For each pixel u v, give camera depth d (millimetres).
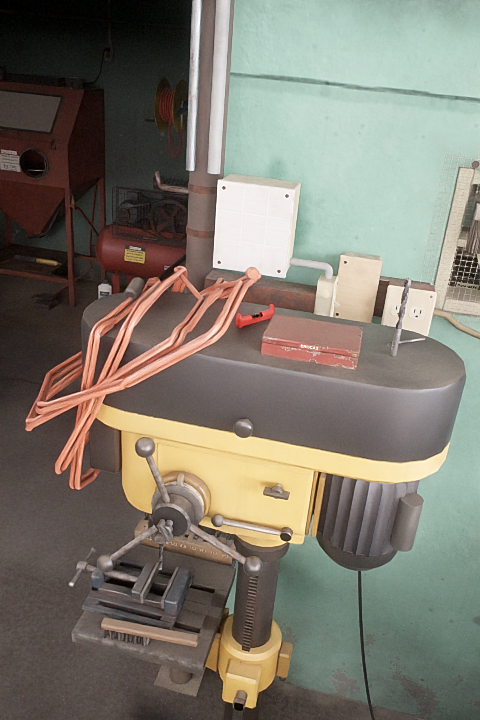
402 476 1028
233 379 1012
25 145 4324
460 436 1596
